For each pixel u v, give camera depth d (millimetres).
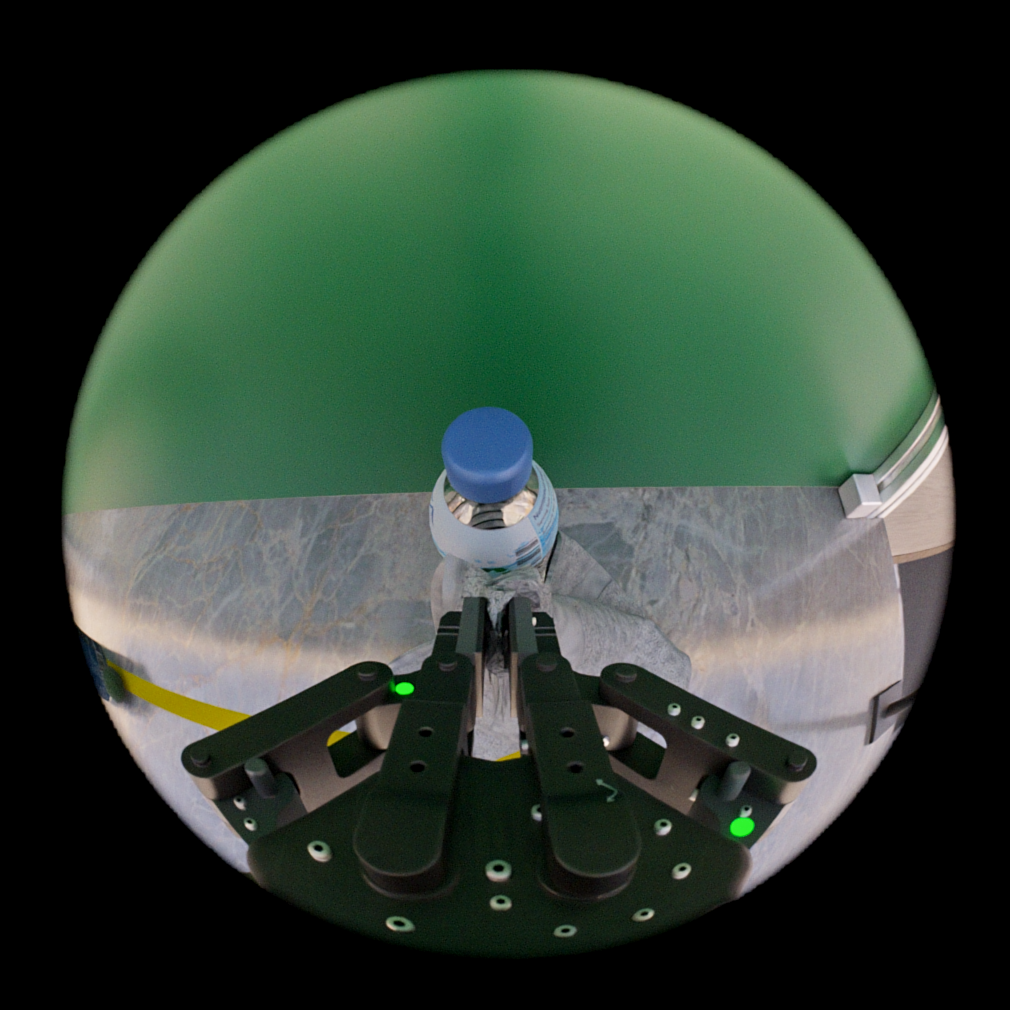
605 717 94
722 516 373
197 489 358
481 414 163
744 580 347
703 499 380
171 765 263
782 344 215
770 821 53
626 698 89
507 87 90
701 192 134
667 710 83
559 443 321
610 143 118
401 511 378
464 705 81
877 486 350
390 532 370
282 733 71
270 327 201
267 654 323
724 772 67
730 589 344
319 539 367
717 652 322
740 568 352
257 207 128
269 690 310
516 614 130
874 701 281
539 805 60
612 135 114
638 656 290
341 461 332
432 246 169
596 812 51
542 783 60
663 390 265
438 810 51
